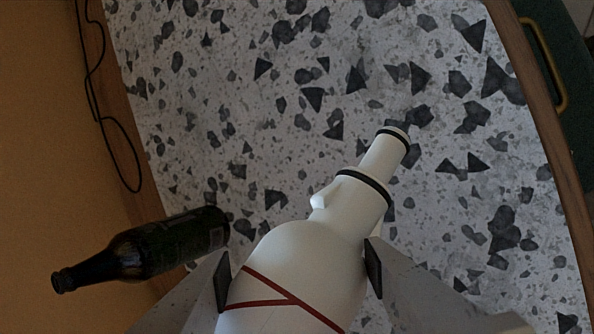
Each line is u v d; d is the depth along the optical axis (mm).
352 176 208
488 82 331
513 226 336
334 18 397
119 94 599
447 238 370
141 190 602
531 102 316
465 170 353
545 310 328
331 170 424
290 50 429
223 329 168
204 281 157
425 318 111
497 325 95
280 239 186
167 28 521
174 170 551
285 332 164
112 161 633
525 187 326
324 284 173
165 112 544
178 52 516
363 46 386
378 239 192
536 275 329
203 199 529
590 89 502
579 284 309
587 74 501
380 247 180
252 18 448
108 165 684
